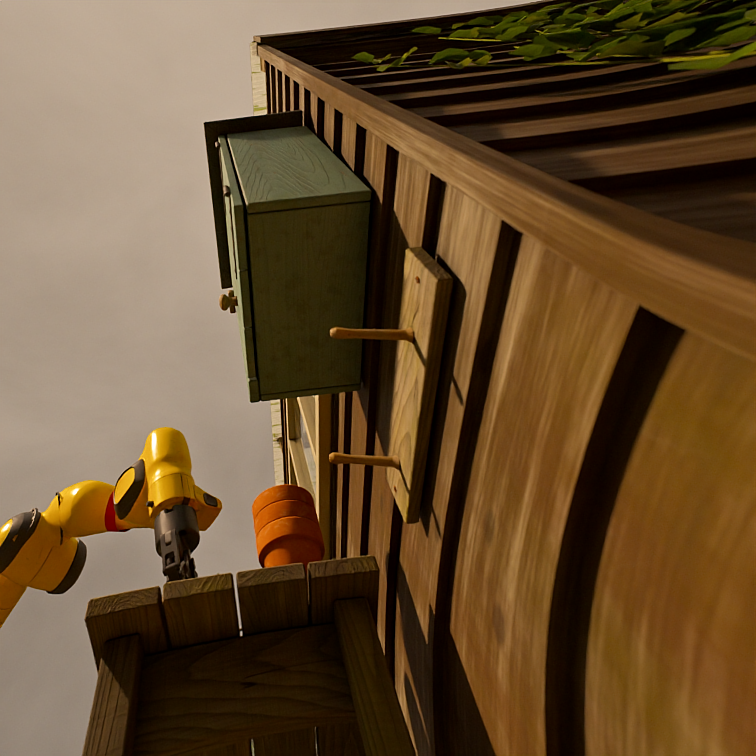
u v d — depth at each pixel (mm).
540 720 437
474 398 441
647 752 358
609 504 317
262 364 741
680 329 254
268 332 713
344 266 671
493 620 472
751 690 282
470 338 422
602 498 321
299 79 947
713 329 216
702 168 352
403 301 517
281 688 616
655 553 297
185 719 606
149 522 917
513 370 378
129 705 585
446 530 530
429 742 725
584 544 346
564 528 341
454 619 571
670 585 295
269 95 1529
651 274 233
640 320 261
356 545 971
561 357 318
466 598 525
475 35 920
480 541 470
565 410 319
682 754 334
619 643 344
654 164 362
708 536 268
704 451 257
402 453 577
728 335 213
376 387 741
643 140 438
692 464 263
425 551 602
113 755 562
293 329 715
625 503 305
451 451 486
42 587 1097
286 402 1883
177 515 806
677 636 304
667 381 264
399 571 742
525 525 386
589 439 303
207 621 640
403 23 1523
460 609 547
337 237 648
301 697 610
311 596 641
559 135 454
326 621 665
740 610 269
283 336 719
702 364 248
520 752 488
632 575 316
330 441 1083
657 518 288
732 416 243
